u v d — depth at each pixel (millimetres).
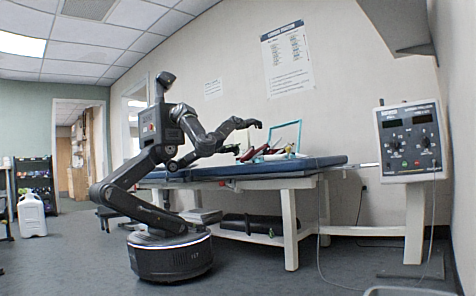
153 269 1235
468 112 409
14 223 2787
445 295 345
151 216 1280
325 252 1570
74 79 4054
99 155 5382
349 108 1736
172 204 3289
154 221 1288
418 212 1041
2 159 3180
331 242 1752
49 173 3777
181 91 3082
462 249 621
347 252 1493
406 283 907
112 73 4201
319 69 1878
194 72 2905
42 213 2234
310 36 1906
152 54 3604
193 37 2918
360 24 1609
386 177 1067
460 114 525
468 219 508
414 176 972
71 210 4279
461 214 648
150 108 1448
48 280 1156
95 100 4585
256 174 1406
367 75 1623
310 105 1950
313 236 1948
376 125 1096
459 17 344
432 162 880
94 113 5664
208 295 1140
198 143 1139
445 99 933
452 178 1012
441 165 876
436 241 1262
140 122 1536
